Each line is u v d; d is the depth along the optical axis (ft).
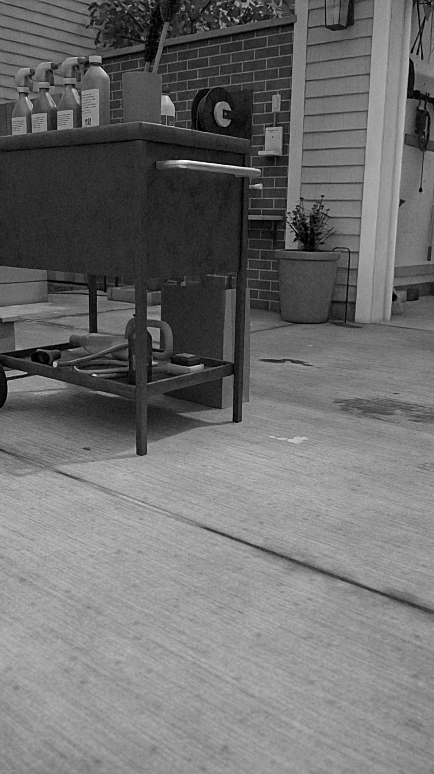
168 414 7.824
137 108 5.991
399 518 5.192
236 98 16.544
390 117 14.438
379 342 12.880
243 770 2.752
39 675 3.305
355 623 3.808
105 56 18.924
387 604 4.006
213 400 8.149
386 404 8.470
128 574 4.286
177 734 2.944
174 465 6.212
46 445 6.667
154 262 6.173
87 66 19.567
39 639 3.593
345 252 15.445
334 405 8.370
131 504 5.342
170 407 8.116
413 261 20.497
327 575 4.335
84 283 22.404
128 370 6.811
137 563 4.427
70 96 6.604
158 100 6.059
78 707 3.093
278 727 2.999
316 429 7.385
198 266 6.649
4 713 3.037
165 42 17.518
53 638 3.605
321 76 15.017
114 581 4.198
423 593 4.132
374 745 2.899
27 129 7.117
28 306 16.873
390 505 5.430
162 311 8.477
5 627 3.689
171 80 17.734
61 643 3.565
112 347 7.601
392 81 14.254
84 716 3.037
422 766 2.784
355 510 5.323
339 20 13.888
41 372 7.197
